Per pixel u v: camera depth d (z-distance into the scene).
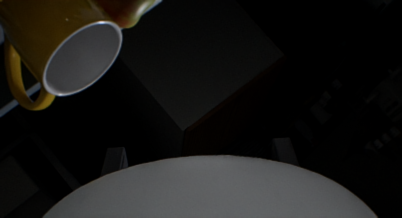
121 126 3.495
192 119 1.969
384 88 2.421
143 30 2.039
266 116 4.036
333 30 1.940
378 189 3.703
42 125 2.652
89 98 2.778
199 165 0.073
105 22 0.376
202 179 0.069
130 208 0.066
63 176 2.106
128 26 0.487
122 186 0.072
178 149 2.201
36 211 2.450
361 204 0.077
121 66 2.069
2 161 2.144
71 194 0.079
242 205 0.064
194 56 2.033
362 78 2.941
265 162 0.076
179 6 2.080
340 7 2.676
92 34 0.434
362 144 3.044
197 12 2.082
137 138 3.971
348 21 1.881
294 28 3.181
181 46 2.038
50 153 2.123
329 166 4.138
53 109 2.590
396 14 2.353
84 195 0.075
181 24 2.062
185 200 0.065
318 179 0.076
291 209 0.065
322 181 0.076
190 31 2.058
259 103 2.449
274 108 4.108
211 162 0.074
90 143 3.351
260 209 0.064
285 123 3.067
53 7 0.361
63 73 0.435
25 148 2.208
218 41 2.059
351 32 2.094
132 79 2.061
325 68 2.407
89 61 0.441
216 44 2.055
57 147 3.025
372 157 3.461
